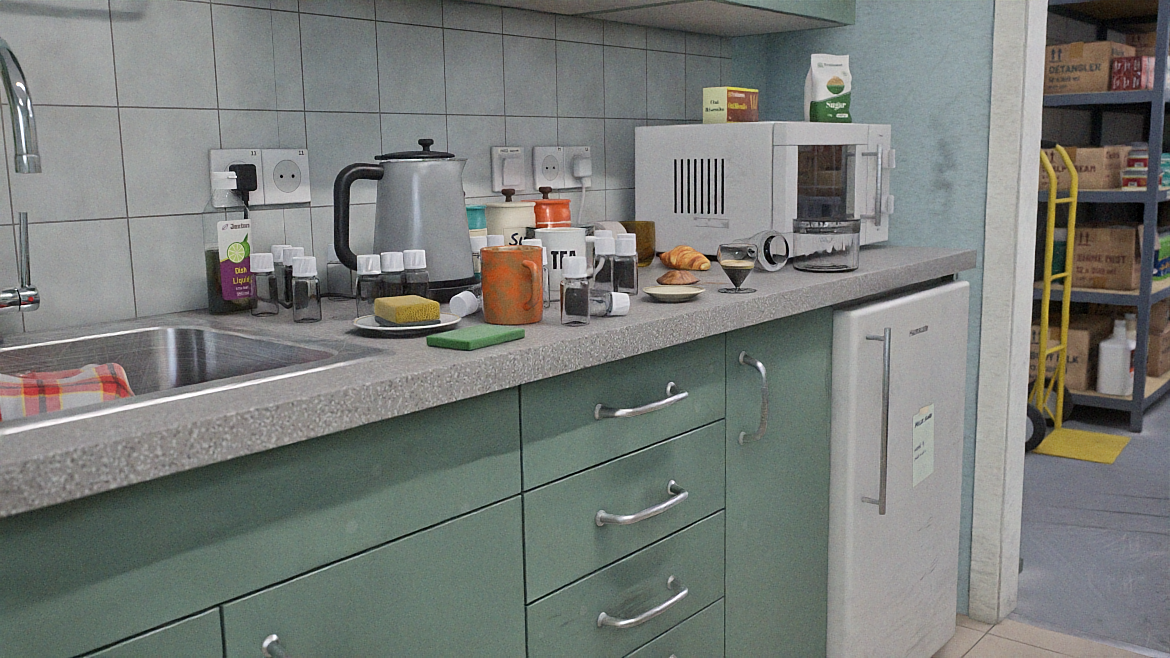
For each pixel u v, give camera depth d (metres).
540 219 1.937
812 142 2.016
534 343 1.210
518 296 1.336
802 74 2.640
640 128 2.152
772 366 1.691
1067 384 4.336
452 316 1.348
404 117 1.799
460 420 1.167
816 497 1.853
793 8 2.130
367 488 1.075
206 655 0.949
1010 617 2.528
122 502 0.876
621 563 1.424
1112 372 4.213
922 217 2.489
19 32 1.316
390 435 1.092
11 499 0.769
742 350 1.616
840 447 1.872
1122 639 2.411
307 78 1.644
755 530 1.697
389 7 1.753
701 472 1.557
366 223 1.757
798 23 2.293
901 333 1.974
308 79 1.645
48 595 0.836
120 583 0.881
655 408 1.375
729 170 2.028
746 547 1.680
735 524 1.647
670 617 1.528
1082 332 4.272
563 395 1.299
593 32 2.157
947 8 2.386
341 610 1.063
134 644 0.895
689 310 1.442
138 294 1.465
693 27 2.331
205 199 1.530
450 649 1.188
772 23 2.284
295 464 1.004
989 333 2.409
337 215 1.530
